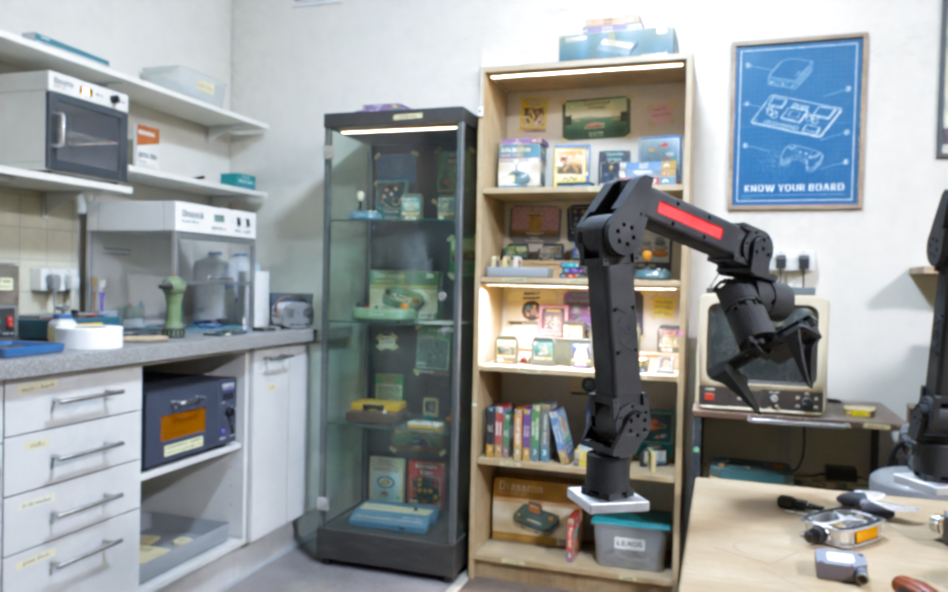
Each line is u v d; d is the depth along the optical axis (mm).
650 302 2778
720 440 2738
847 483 2401
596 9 2856
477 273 2682
